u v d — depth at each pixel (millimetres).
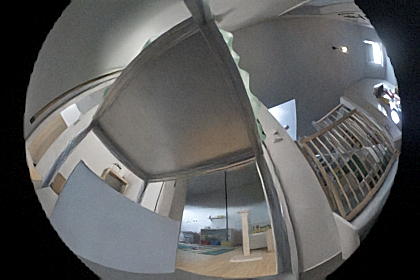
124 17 195
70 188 59
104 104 334
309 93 1866
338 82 1528
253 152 494
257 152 464
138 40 448
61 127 533
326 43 1098
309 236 209
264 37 1386
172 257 160
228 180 3803
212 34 228
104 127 458
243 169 3380
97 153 1123
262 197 3283
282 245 148
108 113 404
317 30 1001
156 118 416
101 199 118
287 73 1707
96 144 1152
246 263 518
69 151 227
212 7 466
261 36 1384
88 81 330
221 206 3710
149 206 827
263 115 1182
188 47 273
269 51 1523
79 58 165
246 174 3562
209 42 235
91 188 108
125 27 259
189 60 296
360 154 441
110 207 127
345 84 1483
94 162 1016
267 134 939
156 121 425
